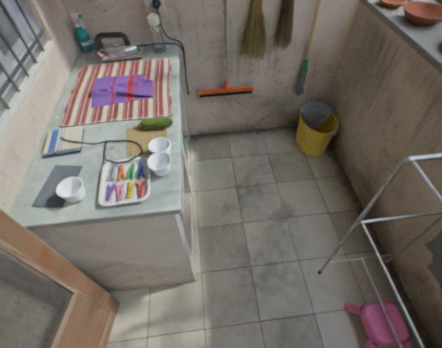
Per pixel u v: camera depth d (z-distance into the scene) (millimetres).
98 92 1315
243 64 1861
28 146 1064
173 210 919
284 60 1873
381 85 1526
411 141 1345
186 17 1588
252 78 1953
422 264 1356
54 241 1004
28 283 840
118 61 1527
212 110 2133
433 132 1210
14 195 961
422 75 1238
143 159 1039
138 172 1001
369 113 1663
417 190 1339
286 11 1578
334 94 2077
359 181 1853
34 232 940
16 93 1053
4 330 764
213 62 1824
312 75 1993
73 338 1085
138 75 1420
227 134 2317
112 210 917
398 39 1362
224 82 1902
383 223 1637
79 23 1495
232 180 2008
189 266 1358
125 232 1015
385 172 1569
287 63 1894
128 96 1305
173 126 1178
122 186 963
